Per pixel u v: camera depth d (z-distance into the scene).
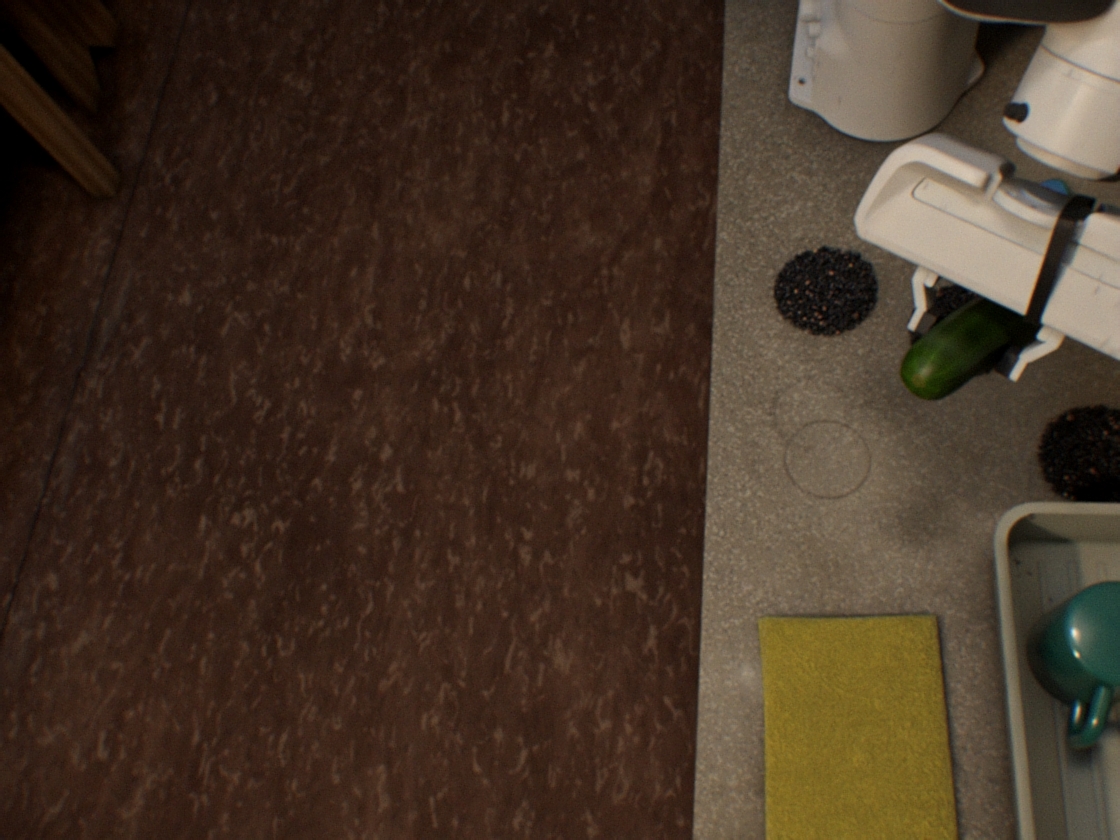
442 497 1.925
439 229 2.168
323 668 1.833
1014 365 0.656
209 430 2.068
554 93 2.260
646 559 1.813
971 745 0.780
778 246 0.978
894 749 0.779
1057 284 0.615
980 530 0.842
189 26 2.536
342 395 2.048
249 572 1.931
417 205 2.202
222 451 2.044
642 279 2.038
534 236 2.121
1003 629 0.743
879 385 0.906
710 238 2.049
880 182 0.650
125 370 2.161
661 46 2.262
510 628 1.805
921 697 0.791
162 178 2.355
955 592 0.826
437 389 2.017
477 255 2.126
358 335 2.098
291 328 2.132
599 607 1.793
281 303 2.161
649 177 2.131
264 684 1.840
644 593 1.789
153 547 1.985
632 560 1.816
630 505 1.857
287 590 1.903
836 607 0.837
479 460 1.942
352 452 1.994
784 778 0.783
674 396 1.927
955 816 0.758
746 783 0.796
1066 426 0.861
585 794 1.675
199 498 2.011
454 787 1.714
